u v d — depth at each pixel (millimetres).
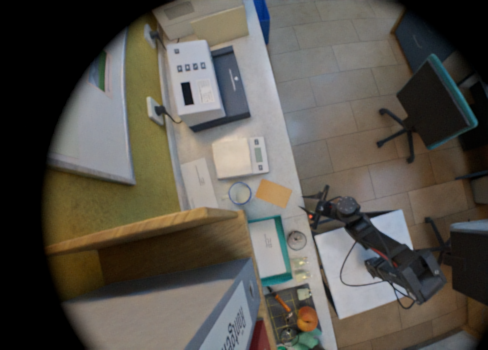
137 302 208
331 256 843
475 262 1031
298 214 843
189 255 370
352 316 1712
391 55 1797
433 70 901
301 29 1804
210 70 731
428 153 1763
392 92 1782
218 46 869
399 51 1799
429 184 1753
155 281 313
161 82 812
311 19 1809
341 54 1795
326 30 1805
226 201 844
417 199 1748
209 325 142
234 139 853
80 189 360
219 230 372
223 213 277
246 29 835
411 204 1746
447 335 1654
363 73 1788
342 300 837
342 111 1774
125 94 531
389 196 1748
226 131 855
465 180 1755
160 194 674
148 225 212
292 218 842
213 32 795
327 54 1795
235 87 810
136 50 639
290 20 1808
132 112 587
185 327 130
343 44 1799
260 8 1603
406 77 1789
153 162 668
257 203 844
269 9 1814
